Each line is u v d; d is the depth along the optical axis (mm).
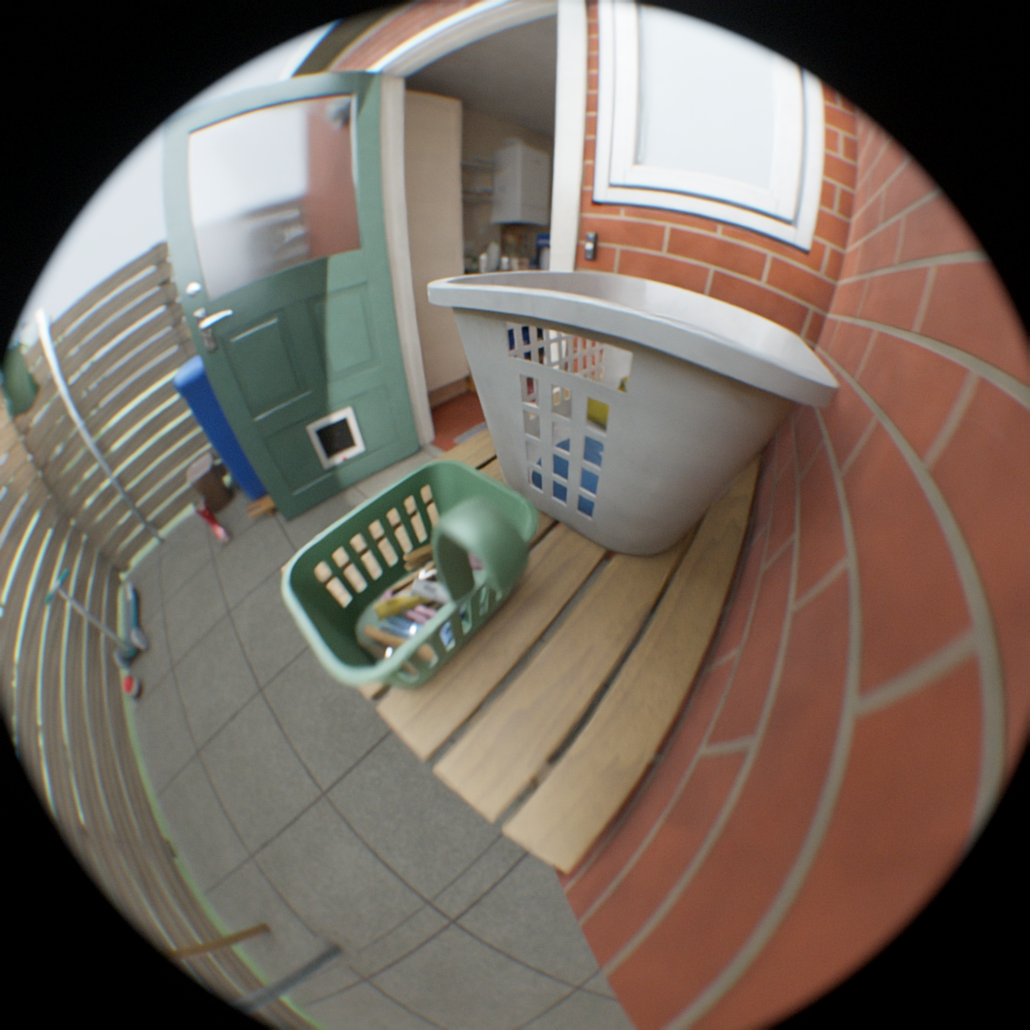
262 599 1059
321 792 647
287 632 981
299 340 899
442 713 243
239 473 1266
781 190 203
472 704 250
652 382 179
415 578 280
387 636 259
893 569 87
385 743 780
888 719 51
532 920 447
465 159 1207
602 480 282
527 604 316
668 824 149
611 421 226
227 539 1233
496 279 305
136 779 355
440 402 2088
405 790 694
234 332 694
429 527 330
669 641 288
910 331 76
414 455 1679
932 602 52
